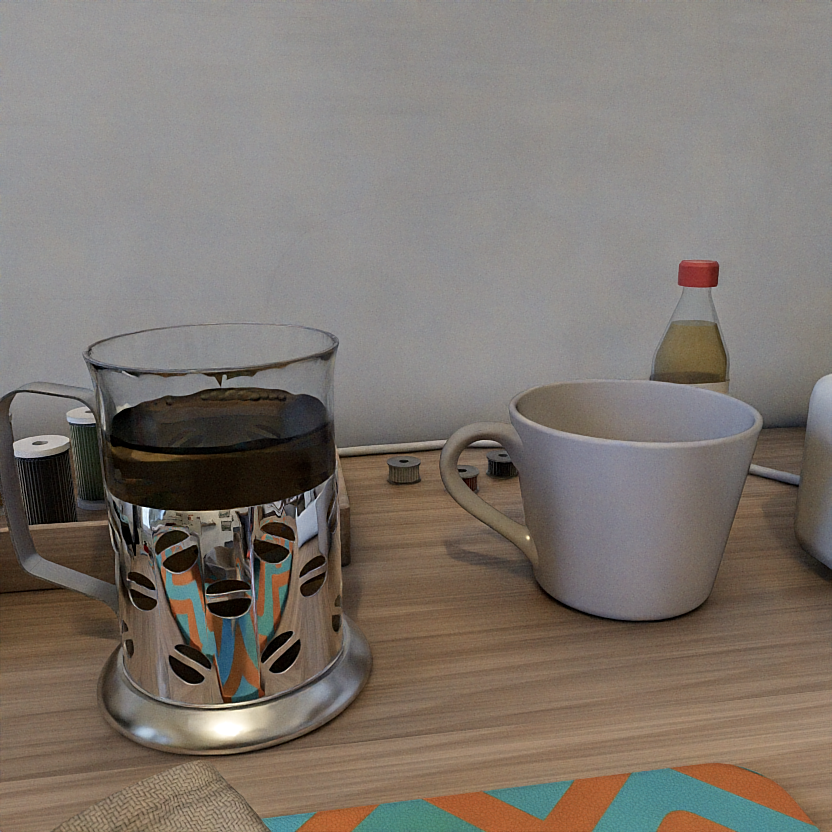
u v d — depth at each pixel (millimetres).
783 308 571
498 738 263
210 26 465
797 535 378
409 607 343
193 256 497
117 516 255
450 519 432
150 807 180
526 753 256
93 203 480
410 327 531
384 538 409
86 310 495
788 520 429
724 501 313
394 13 479
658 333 561
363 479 490
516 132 509
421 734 265
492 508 346
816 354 585
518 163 515
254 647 257
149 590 253
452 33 488
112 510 257
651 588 319
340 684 277
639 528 308
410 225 514
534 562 349
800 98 533
